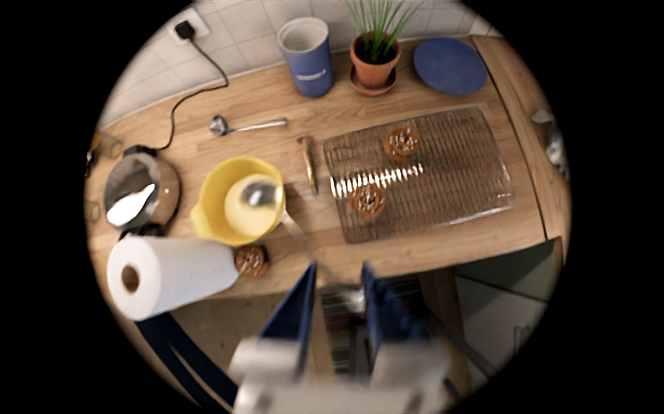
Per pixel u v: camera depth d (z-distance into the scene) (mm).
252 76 577
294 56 404
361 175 495
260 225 450
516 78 494
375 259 460
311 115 534
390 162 477
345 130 518
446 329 875
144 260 272
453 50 517
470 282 968
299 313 126
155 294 262
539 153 456
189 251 346
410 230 448
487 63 510
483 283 871
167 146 558
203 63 516
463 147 462
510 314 677
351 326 1154
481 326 892
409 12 458
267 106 553
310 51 393
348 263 465
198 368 1303
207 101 580
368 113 519
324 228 483
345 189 493
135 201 444
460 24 492
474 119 488
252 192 167
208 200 423
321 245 477
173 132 573
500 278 752
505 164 462
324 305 1298
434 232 456
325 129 524
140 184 450
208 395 1261
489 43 521
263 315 1331
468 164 472
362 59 449
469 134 483
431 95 510
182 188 541
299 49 485
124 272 279
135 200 444
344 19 466
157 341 1364
